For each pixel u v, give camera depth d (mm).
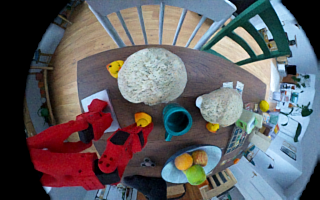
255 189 603
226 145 378
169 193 420
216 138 332
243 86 276
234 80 258
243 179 1026
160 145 279
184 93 236
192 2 73
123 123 226
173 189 456
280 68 1225
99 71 157
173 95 130
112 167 55
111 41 566
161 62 84
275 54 149
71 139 749
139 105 220
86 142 82
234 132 342
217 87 252
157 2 75
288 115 1344
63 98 518
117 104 204
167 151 295
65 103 559
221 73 238
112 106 199
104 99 178
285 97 1577
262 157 1361
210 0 55
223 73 240
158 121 248
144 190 252
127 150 98
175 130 216
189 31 722
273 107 2059
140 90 93
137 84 87
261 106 334
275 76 1464
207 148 286
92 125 100
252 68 1088
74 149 56
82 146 74
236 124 327
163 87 99
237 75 254
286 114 1467
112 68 135
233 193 1714
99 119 119
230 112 132
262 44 171
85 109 166
